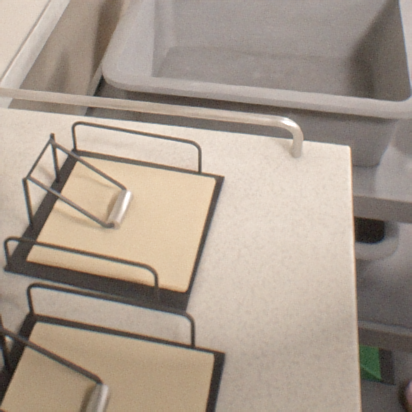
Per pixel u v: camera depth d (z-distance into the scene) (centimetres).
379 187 120.6
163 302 73.0
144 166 88.4
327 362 68.5
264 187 86.2
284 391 66.3
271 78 144.2
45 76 149.4
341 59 149.0
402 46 127.1
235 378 67.3
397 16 135.9
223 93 115.1
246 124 122.4
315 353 69.2
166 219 80.9
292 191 85.7
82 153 90.5
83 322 71.4
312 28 147.5
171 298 73.4
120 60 123.7
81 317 72.5
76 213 81.8
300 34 148.5
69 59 164.5
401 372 162.9
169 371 65.8
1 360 69.1
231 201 84.5
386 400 158.0
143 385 64.8
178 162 89.8
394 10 139.5
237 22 149.9
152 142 92.8
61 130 94.9
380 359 164.7
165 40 152.3
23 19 134.7
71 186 85.1
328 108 113.0
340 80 143.5
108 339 68.4
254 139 93.0
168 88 116.5
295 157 90.3
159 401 63.6
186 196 83.6
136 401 63.7
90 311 73.0
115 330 70.6
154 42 144.6
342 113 116.5
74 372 65.9
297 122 119.8
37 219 81.9
